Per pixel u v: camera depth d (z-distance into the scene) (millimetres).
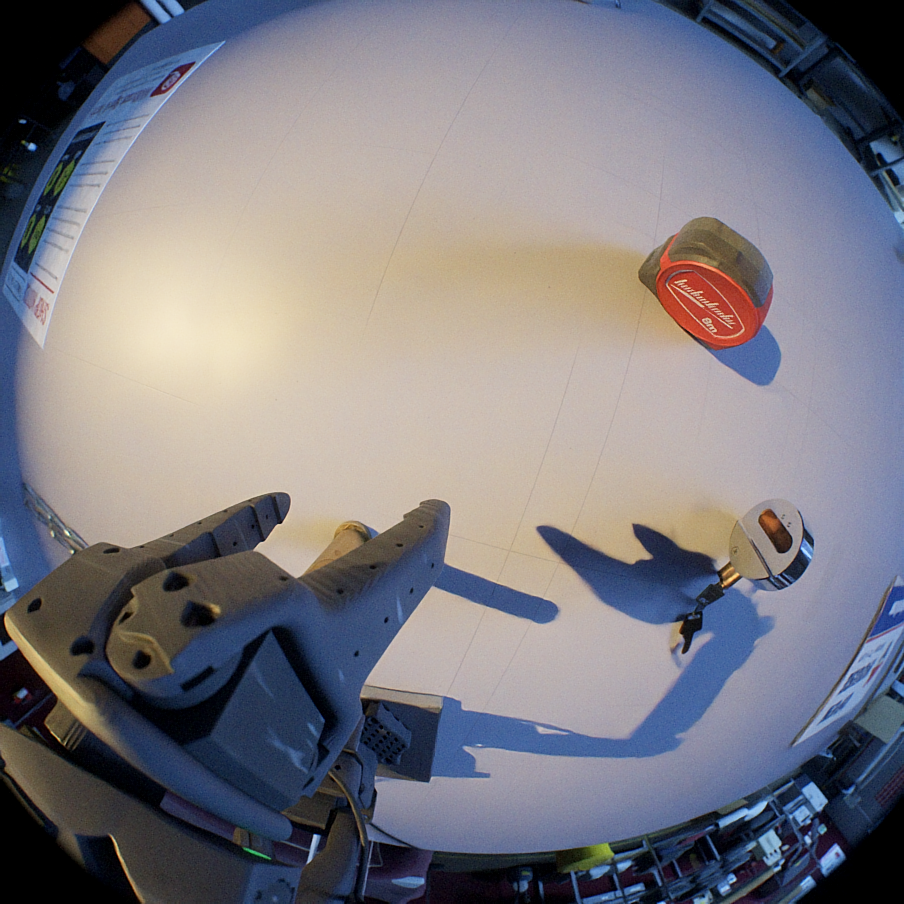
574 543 224
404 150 182
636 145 177
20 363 192
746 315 137
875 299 184
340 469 216
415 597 71
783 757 330
